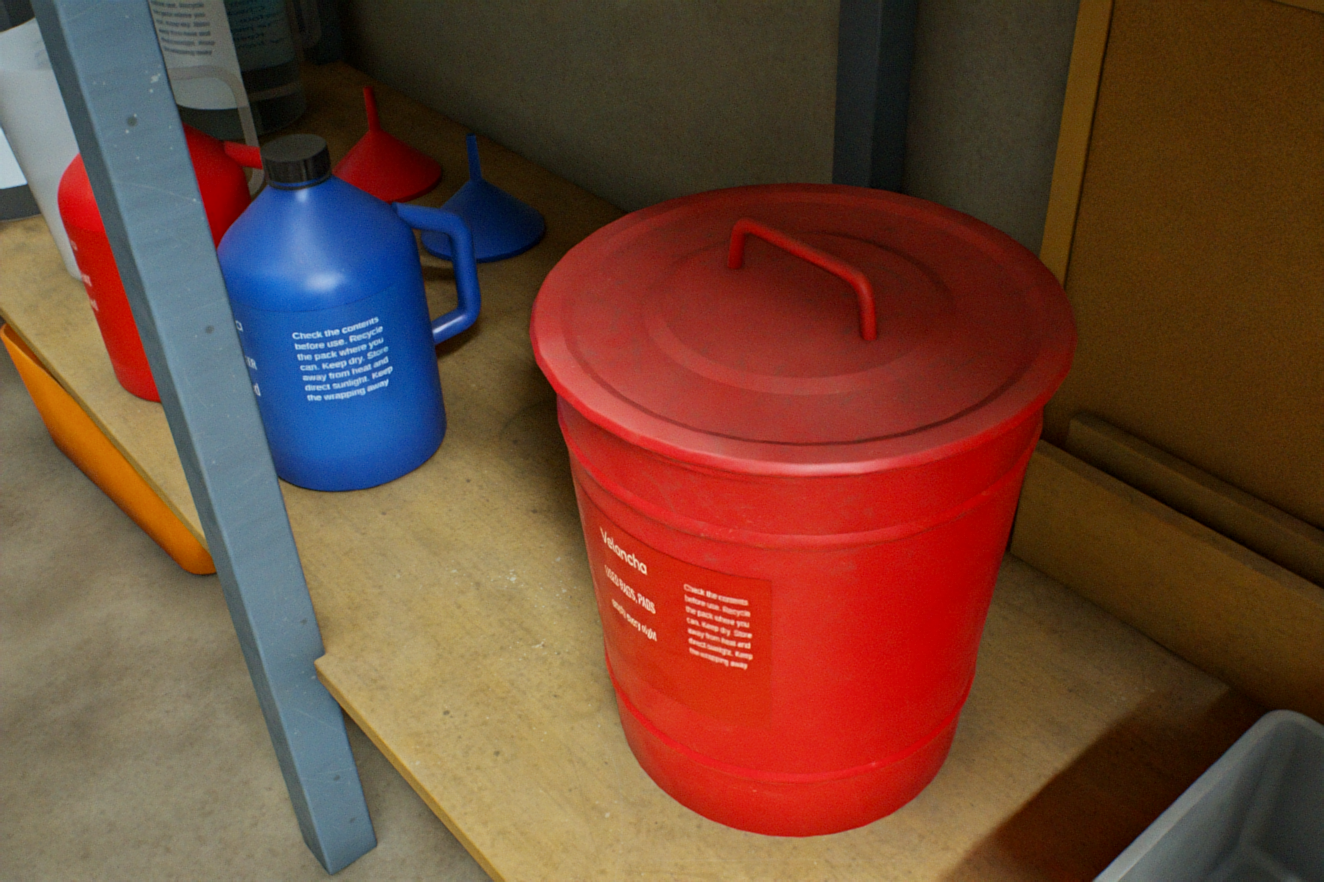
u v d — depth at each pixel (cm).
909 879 68.5
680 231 68.7
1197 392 79.1
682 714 66.8
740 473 52.8
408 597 86.8
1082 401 86.4
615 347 60.0
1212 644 77.7
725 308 61.7
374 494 95.6
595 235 68.1
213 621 114.2
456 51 148.7
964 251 66.0
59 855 95.3
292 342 87.7
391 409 93.1
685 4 114.9
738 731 65.4
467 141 121.3
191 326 66.5
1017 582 85.9
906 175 103.1
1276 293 72.3
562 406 61.8
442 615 85.4
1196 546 75.6
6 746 103.7
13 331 129.3
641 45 122.1
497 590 87.1
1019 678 79.3
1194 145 72.4
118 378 107.1
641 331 61.0
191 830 96.7
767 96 111.7
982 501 57.5
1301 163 68.2
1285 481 76.9
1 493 129.7
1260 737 62.6
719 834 71.1
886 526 55.7
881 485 54.0
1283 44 66.3
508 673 81.1
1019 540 86.9
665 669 65.1
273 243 86.2
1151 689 78.2
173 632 113.3
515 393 105.3
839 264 58.6
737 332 60.0
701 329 60.3
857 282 58.0
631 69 124.8
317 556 90.4
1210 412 79.0
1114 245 79.3
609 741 76.5
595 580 68.3
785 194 71.2
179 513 95.6
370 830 93.5
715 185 122.3
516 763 75.5
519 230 124.0
